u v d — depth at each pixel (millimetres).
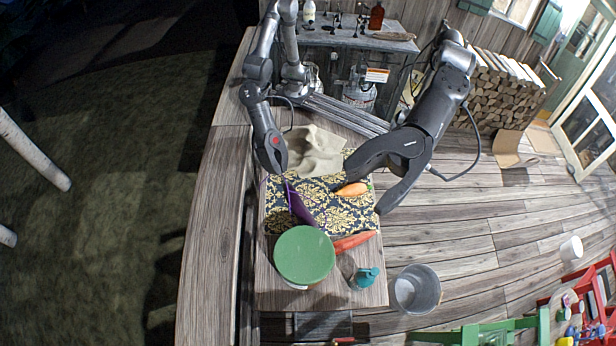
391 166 362
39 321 933
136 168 1796
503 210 1704
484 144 2111
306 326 1251
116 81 2509
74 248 1351
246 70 623
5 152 1820
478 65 1484
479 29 1553
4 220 1308
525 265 1423
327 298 644
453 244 1549
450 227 1621
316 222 730
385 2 1493
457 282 1395
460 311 1281
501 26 1469
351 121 1015
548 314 689
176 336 424
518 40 1533
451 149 2035
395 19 1608
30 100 2479
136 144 1935
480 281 1387
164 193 1689
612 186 1956
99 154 1860
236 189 637
